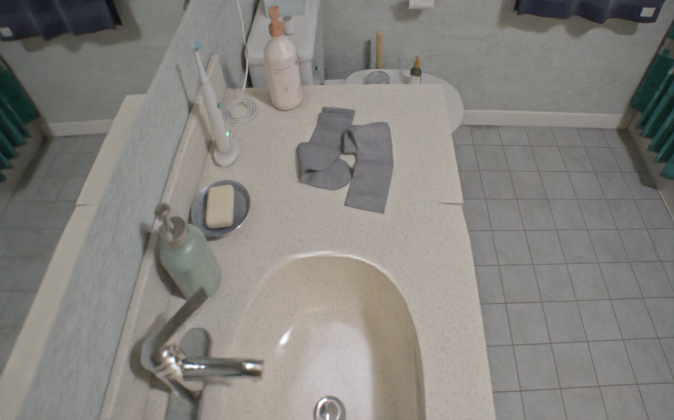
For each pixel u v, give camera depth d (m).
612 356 1.383
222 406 0.566
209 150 0.845
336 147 0.829
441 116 0.874
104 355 0.495
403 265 0.680
